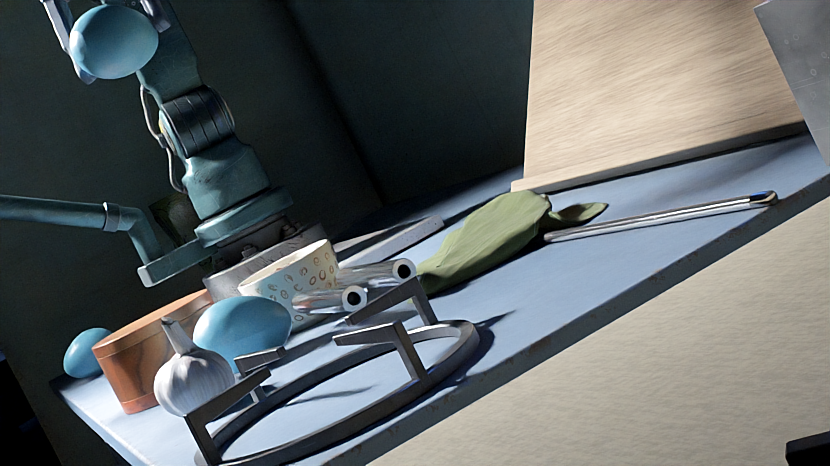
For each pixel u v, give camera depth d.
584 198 0.887
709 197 0.656
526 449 0.360
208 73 1.923
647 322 0.432
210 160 1.208
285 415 0.642
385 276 0.790
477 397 0.520
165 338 0.916
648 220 0.652
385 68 1.711
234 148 1.210
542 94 1.018
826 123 0.417
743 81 0.742
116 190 1.877
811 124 0.424
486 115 1.498
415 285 0.644
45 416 1.832
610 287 0.560
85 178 1.867
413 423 0.512
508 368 0.524
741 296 0.406
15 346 1.827
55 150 1.859
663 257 0.567
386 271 0.786
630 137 0.869
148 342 0.915
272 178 1.939
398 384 0.580
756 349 0.346
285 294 0.919
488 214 0.856
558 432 0.361
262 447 0.592
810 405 0.288
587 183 0.962
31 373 1.830
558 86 0.990
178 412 0.758
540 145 1.013
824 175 0.571
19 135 1.847
